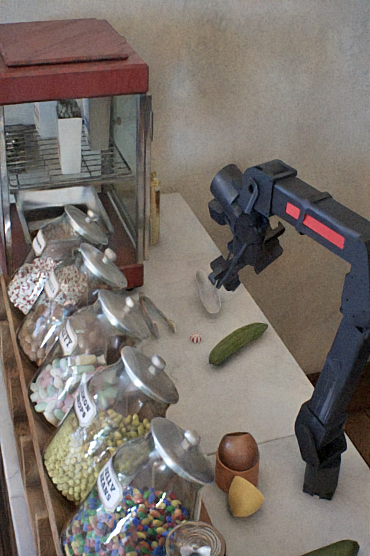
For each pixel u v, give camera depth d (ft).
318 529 4.102
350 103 7.982
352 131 8.133
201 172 7.730
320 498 4.289
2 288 5.348
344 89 7.888
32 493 4.175
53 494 3.760
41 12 6.553
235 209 4.234
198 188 7.794
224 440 4.281
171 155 7.541
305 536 4.058
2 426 4.679
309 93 7.770
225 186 4.270
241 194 4.119
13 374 4.548
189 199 7.811
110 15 6.769
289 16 7.347
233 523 4.119
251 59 7.403
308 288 8.806
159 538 3.435
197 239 6.829
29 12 6.518
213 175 7.790
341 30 7.595
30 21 6.553
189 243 6.760
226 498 4.271
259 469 4.473
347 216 3.713
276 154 7.936
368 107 8.076
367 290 3.545
